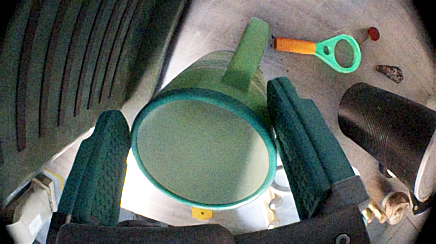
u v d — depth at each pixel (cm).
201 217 33.9
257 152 15.6
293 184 8.6
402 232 37.2
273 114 11.4
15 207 88.5
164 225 144.5
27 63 6.7
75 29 9.9
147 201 35.9
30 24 5.8
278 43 26.3
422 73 27.6
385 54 27.2
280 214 36.9
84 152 8.7
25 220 90.6
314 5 25.6
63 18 8.2
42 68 8.3
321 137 7.2
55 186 137.3
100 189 8.4
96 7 11.1
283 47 26.4
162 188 14.5
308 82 29.3
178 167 16.4
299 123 8.0
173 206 36.1
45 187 124.6
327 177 6.0
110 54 16.6
